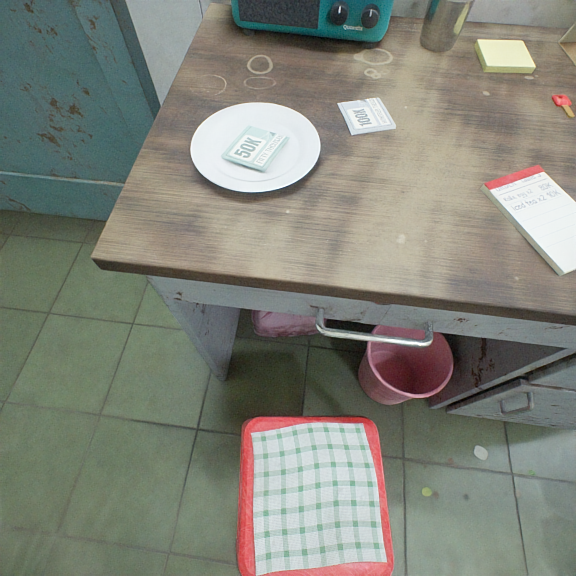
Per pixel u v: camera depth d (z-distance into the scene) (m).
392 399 0.952
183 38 0.723
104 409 1.042
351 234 0.406
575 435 1.015
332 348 1.136
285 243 0.400
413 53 0.579
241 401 1.055
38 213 1.372
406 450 0.994
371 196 0.433
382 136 0.485
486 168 0.457
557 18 0.614
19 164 1.151
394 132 0.488
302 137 0.464
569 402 0.730
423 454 0.990
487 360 0.756
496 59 0.554
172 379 1.085
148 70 0.794
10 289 1.229
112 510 0.924
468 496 0.943
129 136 0.988
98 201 1.253
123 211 0.421
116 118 0.939
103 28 0.729
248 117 0.486
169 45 0.739
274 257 0.391
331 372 1.097
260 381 1.083
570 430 1.021
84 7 0.698
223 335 0.972
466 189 0.439
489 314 0.384
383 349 1.115
